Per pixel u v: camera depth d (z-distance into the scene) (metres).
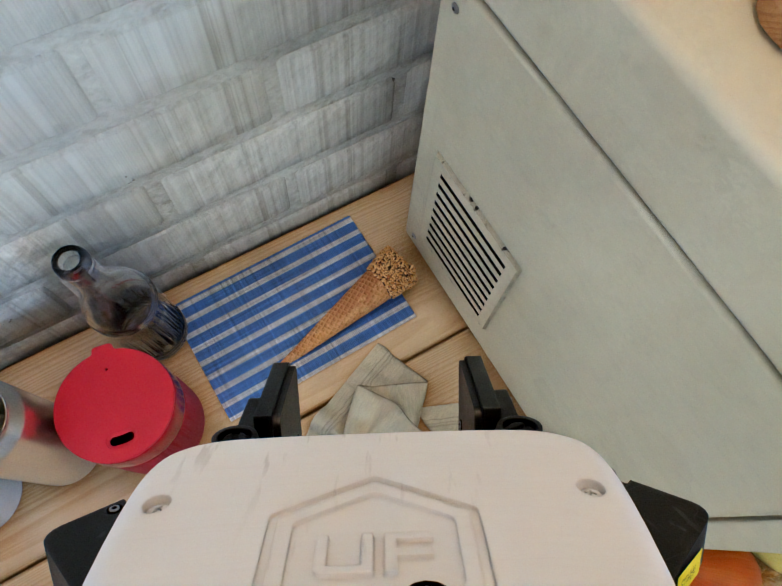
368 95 0.550
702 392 0.332
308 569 0.104
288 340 0.638
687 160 0.263
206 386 0.619
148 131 0.449
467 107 0.413
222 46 0.416
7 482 0.551
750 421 0.308
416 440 0.140
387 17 0.477
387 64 0.525
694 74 0.241
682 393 0.349
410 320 0.653
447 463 0.131
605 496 0.121
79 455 0.475
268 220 0.653
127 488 0.584
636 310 0.350
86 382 0.494
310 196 0.649
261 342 0.636
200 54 0.412
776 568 0.548
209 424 0.607
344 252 0.674
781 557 0.535
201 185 0.537
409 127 0.632
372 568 0.102
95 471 0.587
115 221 0.518
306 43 0.459
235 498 0.122
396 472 0.128
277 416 0.180
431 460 0.132
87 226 0.504
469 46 0.374
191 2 0.377
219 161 0.521
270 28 0.424
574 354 0.448
